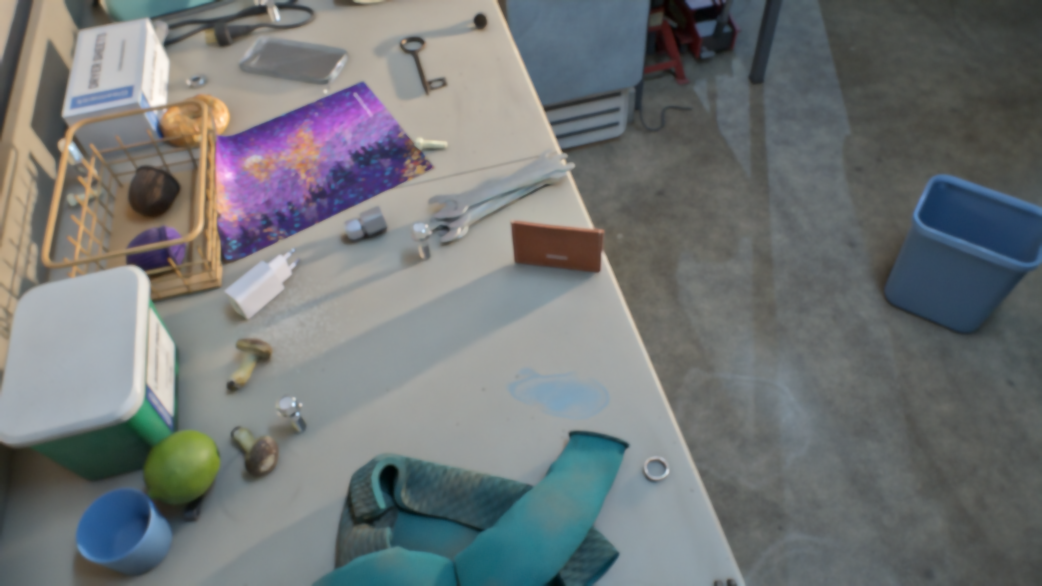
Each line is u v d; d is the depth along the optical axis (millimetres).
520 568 609
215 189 917
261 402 781
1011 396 1742
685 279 1989
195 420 772
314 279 874
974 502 1601
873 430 1711
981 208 1760
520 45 1898
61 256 915
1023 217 1717
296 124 1035
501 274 864
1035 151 2201
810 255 2015
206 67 1124
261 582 672
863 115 2327
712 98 2407
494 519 679
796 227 2075
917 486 1629
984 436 1688
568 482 669
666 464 713
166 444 677
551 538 625
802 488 1640
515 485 691
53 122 1028
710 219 2108
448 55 1110
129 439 690
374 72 1096
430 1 1196
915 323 1873
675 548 672
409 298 851
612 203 2162
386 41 1139
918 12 2623
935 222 1853
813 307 1917
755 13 2664
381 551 632
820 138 2276
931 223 1860
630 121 2356
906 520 1587
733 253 2033
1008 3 2630
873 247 2021
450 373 790
